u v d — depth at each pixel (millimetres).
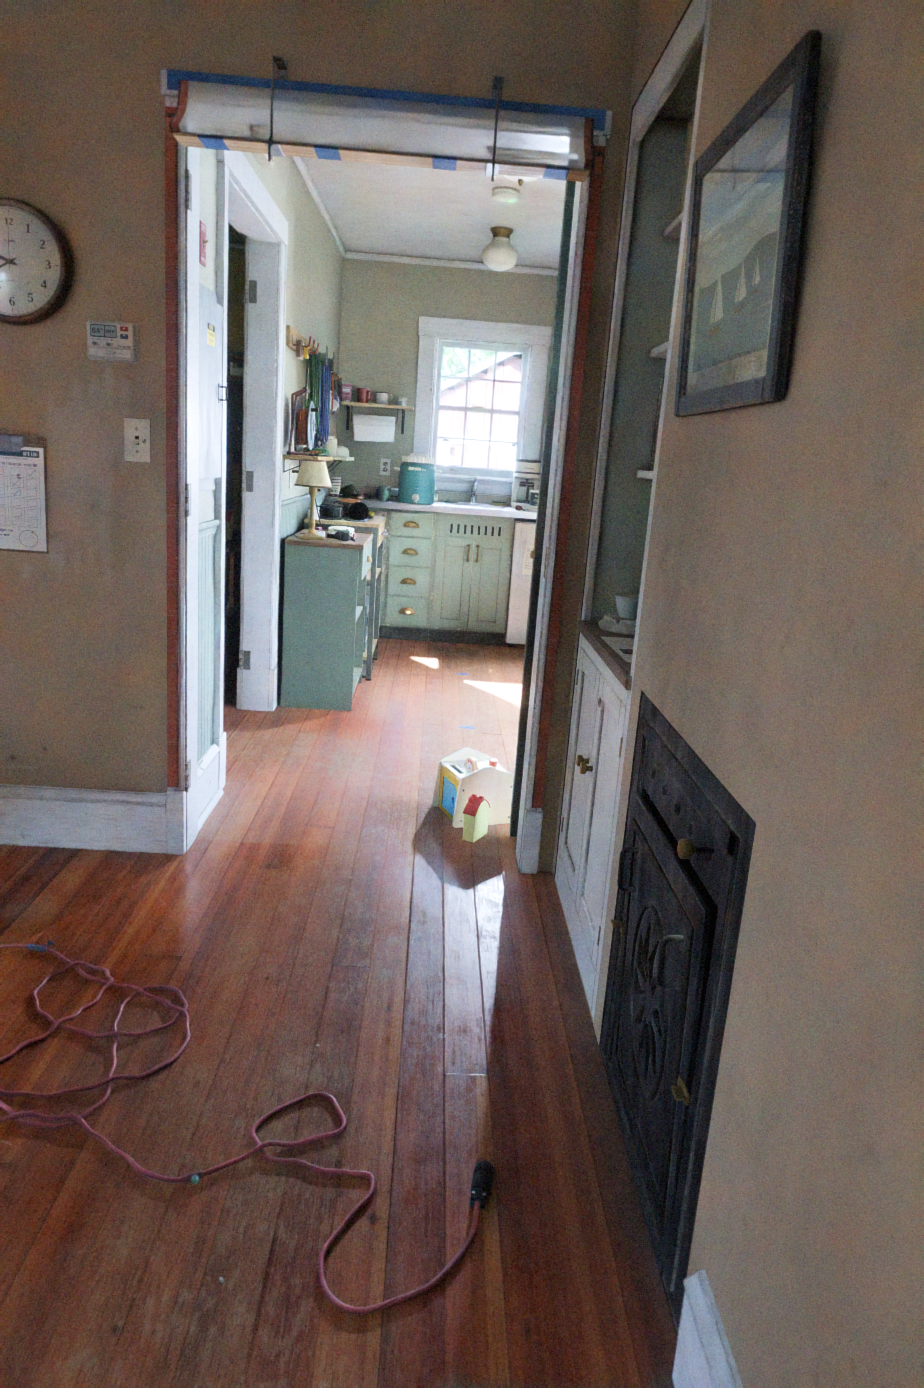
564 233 2682
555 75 2388
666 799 1624
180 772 2780
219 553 3157
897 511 868
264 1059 1922
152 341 2510
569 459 2590
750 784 1209
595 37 2371
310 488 4345
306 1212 1545
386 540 6150
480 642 6393
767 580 1194
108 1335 1310
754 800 1191
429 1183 1626
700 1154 1322
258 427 4118
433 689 5075
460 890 2738
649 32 2199
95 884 2610
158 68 2357
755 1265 1092
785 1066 1042
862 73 1004
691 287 1560
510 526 6153
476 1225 1529
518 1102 1849
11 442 2547
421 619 6262
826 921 962
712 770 1371
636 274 2440
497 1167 1675
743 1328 1117
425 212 5135
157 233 2447
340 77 2375
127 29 2335
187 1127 1716
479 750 4070
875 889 864
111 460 2579
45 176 2408
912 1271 763
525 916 2610
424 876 2812
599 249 2489
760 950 1138
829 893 959
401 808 3337
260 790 3409
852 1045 890
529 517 6103
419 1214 1558
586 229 2452
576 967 2364
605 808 2192
